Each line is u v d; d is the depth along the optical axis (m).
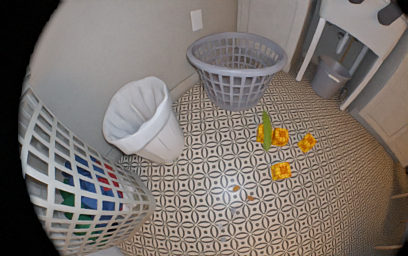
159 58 0.462
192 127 0.615
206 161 0.531
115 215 0.182
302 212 0.406
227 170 0.513
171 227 0.376
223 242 0.357
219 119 0.640
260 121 0.637
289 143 0.575
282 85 0.790
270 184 0.480
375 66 0.313
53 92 0.106
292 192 0.457
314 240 0.324
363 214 0.323
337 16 0.297
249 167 0.520
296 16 0.444
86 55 0.177
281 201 0.441
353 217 0.335
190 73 0.691
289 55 0.673
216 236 0.371
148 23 0.307
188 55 0.437
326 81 0.636
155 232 0.353
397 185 0.316
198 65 0.403
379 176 0.418
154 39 0.379
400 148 0.318
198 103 0.694
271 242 0.350
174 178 0.487
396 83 0.221
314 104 0.714
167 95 0.314
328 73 0.587
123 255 0.238
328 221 0.361
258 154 0.549
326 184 0.459
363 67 0.577
